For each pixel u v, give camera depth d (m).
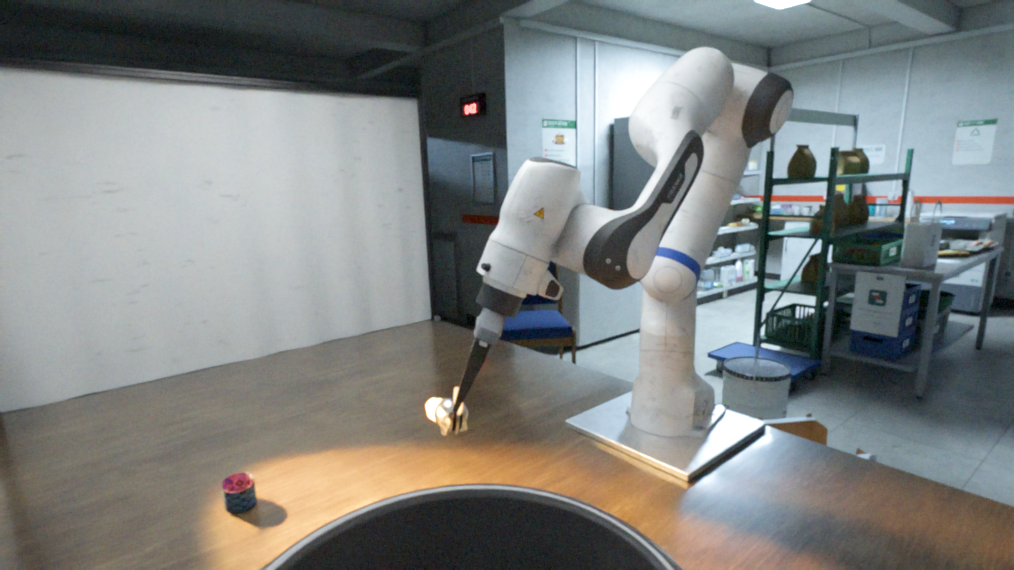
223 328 1.642
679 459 0.993
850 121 4.542
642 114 0.781
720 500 0.889
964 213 5.101
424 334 1.910
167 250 1.519
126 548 0.819
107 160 1.401
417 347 1.763
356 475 1.002
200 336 1.609
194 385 1.488
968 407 3.187
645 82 5.366
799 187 6.640
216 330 1.631
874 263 3.408
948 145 5.448
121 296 1.464
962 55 5.254
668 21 5.337
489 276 0.691
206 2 4.024
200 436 1.181
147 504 0.932
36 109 1.300
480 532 0.515
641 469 0.991
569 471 0.992
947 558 0.742
